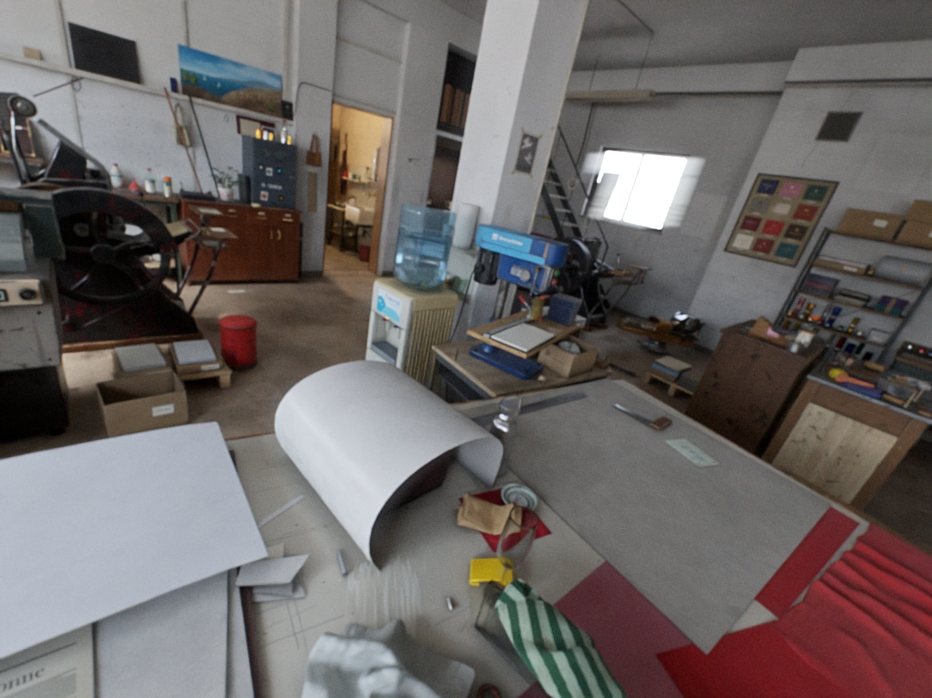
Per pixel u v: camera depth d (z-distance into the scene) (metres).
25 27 3.353
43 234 1.928
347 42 4.850
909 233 4.002
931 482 3.489
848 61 4.310
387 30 5.092
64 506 0.739
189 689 0.572
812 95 4.636
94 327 2.918
